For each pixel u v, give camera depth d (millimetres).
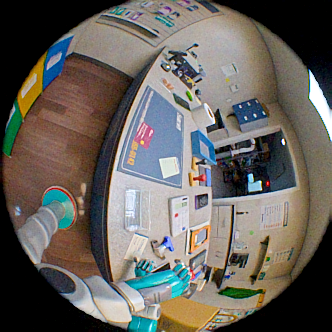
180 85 647
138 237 241
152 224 286
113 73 1156
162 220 316
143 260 187
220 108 1924
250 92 1310
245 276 798
